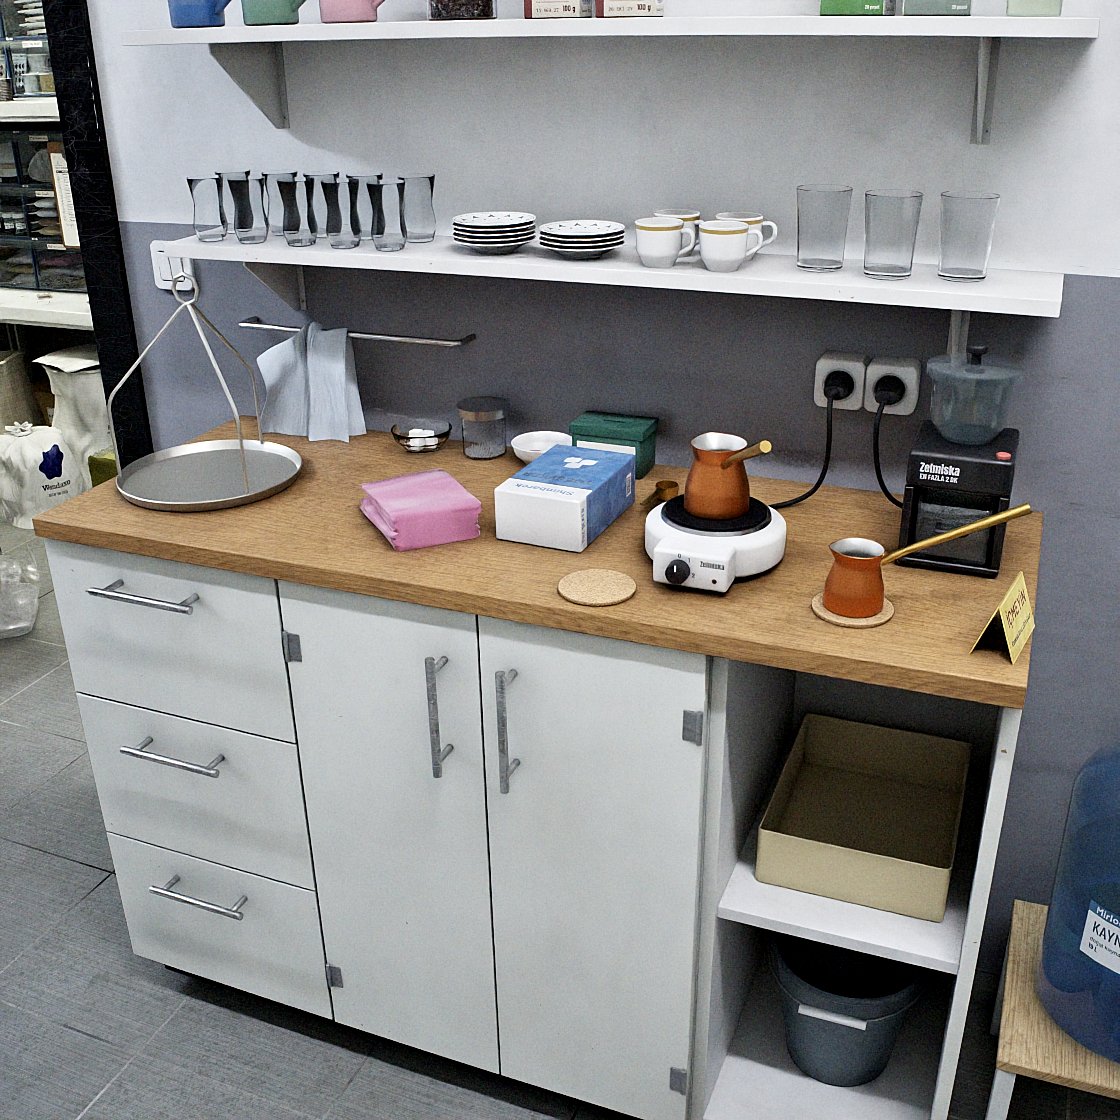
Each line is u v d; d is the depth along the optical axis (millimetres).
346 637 1534
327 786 1655
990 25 1244
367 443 1917
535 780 1508
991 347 1564
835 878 1509
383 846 1659
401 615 1485
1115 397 1529
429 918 1682
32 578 3559
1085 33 1213
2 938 2149
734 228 1481
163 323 2063
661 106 1603
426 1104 1811
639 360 1759
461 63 1683
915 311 1583
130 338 2085
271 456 1859
